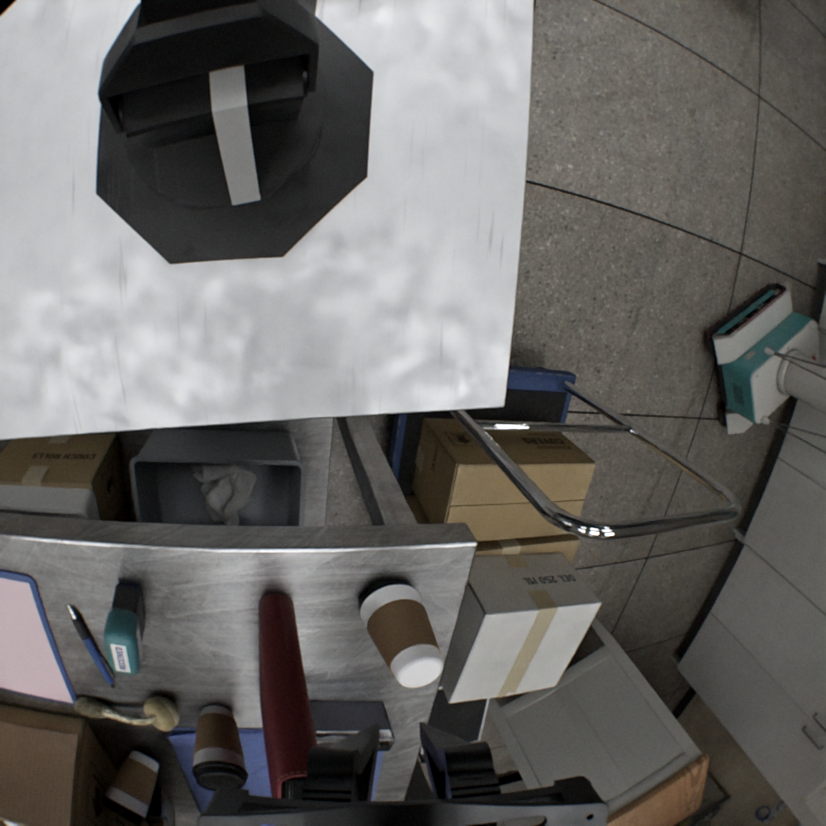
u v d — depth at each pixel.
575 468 1.164
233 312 0.366
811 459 1.777
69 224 0.297
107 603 0.431
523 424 0.989
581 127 1.244
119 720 0.470
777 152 1.443
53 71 0.239
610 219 1.384
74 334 0.331
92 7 0.225
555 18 1.082
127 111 0.178
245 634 0.492
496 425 0.970
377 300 0.395
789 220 1.584
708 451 1.912
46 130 0.259
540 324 1.460
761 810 1.993
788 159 1.469
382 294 0.394
